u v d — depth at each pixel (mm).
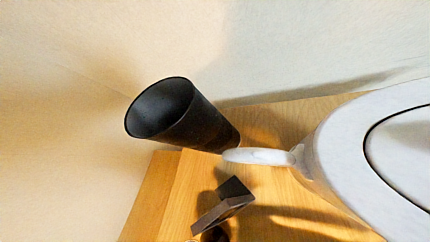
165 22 318
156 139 122
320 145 74
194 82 530
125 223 626
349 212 74
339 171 66
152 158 758
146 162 791
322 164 70
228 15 291
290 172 206
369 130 71
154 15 308
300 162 102
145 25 330
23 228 452
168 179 642
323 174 68
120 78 556
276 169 227
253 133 277
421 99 68
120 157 664
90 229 572
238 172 252
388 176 59
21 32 414
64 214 511
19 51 462
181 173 305
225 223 222
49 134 481
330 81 464
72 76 542
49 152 479
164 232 258
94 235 585
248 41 340
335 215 179
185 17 303
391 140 64
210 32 327
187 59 415
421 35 327
